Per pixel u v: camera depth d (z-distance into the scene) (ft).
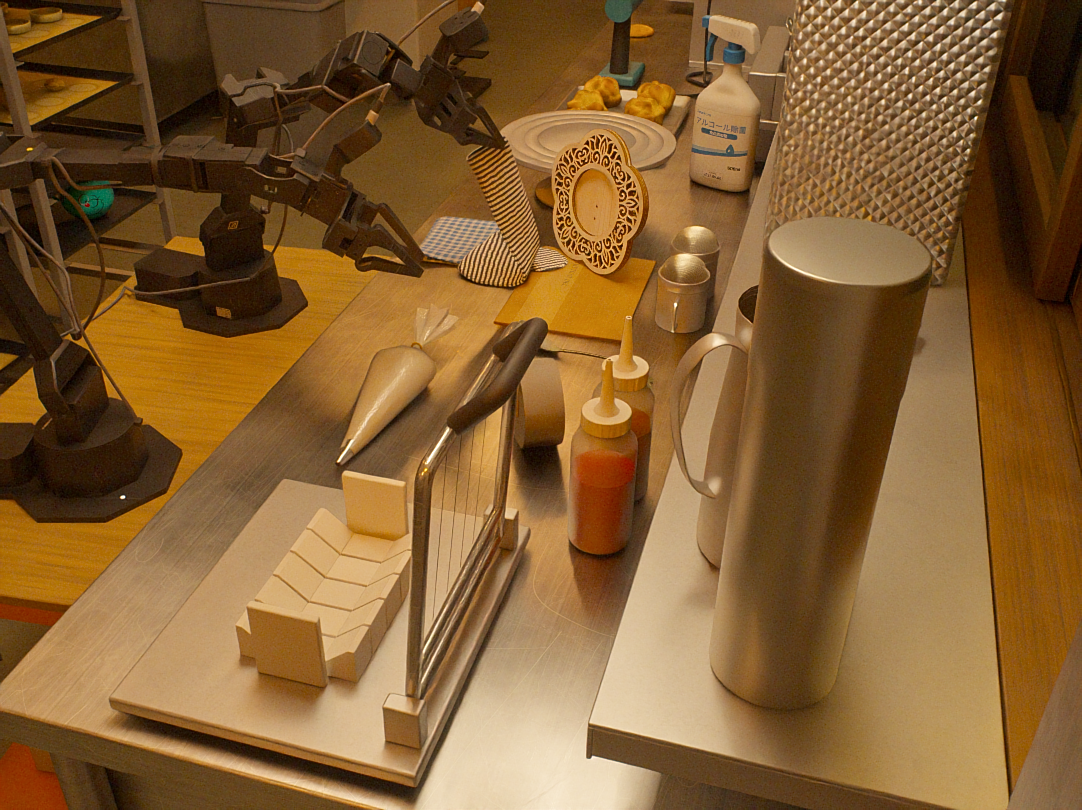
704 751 2.191
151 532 3.494
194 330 5.835
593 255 5.021
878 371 1.829
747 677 2.259
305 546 3.184
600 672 3.026
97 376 4.613
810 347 1.818
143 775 2.856
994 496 2.892
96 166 3.933
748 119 5.662
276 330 5.847
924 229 3.798
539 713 2.903
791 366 1.857
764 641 2.186
